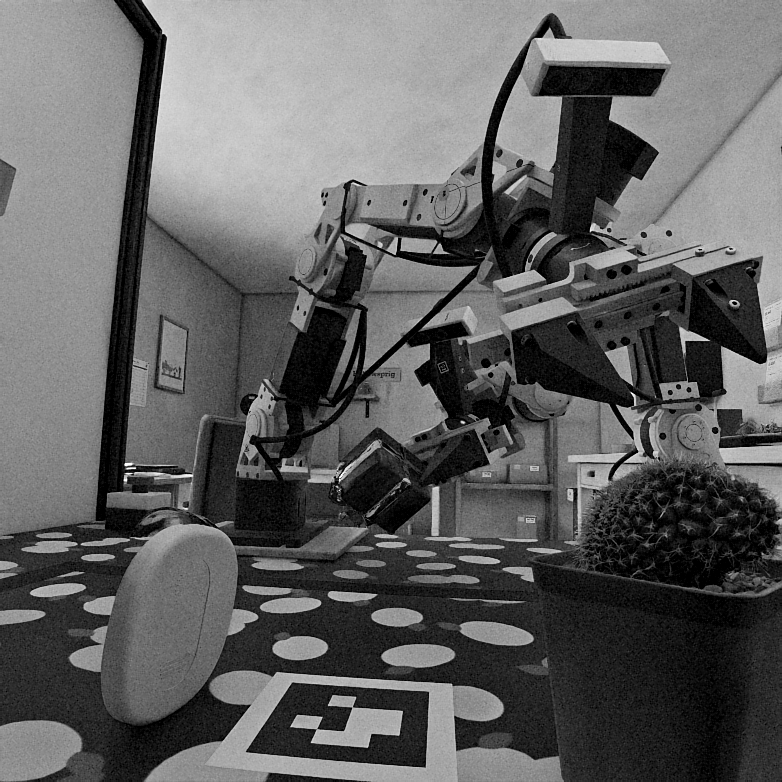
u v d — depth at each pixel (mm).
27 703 235
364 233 3759
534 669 301
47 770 184
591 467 2682
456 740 221
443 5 1805
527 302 350
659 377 665
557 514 4262
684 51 1955
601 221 420
